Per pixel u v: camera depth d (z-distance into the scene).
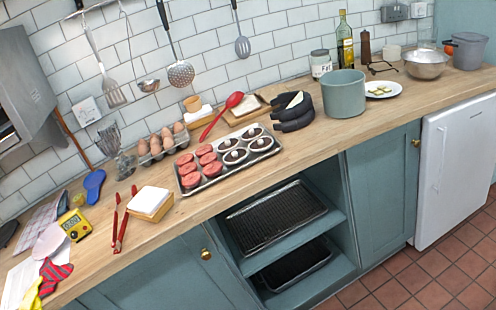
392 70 1.334
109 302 0.622
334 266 1.460
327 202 1.271
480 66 1.384
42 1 0.444
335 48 1.344
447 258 1.703
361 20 1.339
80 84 0.674
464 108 1.219
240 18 0.973
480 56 1.330
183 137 0.899
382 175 1.194
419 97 1.115
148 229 0.634
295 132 0.938
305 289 1.363
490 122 1.429
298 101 0.933
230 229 1.131
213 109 1.108
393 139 1.122
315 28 1.214
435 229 1.650
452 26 1.558
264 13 1.025
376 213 1.304
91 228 0.614
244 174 0.786
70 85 0.647
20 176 0.618
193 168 0.766
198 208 0.690
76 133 0.736
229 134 0.913
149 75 0.849
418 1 1.476
